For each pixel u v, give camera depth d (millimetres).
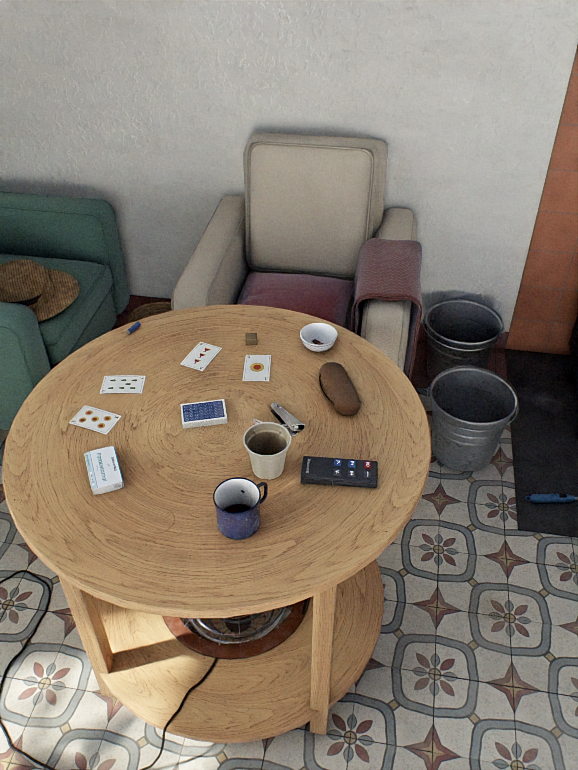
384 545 1342
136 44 2424
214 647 1844
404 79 2347
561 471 2449
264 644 1849
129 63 2469
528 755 1770
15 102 2634
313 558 1317
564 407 2683
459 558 2197
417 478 1458
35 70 2543
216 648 1842
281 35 2326
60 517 1390
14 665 1952
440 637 2004
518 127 2382
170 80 2483
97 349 1774
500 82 2302
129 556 1323
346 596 1959
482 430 2293
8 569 2178
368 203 2398
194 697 1755
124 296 2865
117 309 2865
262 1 2270
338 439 1541
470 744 1790
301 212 2416
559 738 1800
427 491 2394
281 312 1884
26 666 1949
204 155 2639
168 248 2928
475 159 2476
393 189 2597
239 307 1902
